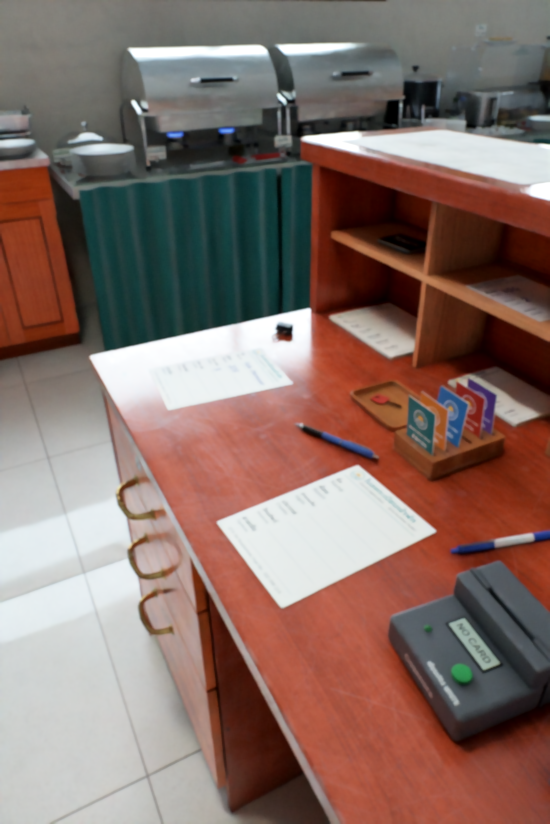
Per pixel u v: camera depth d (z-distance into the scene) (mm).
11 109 2754
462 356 1070
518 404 918
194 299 2781
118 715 1306
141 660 1420
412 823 439
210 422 899
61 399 2453
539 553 664
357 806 450
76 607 1555
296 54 2772
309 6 3133
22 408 2397
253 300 2922
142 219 2537
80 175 2561
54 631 1493
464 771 470
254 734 1043
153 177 2487
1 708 1323
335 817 450
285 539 687
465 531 695
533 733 494
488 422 806
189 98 2567
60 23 2687
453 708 477
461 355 1073
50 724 1291
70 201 3050
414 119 3082
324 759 479
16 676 1389
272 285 2966
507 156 902
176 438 865
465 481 773
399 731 497
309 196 2792
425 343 1017
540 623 512
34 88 2756
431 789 459
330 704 518
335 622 590
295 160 2791
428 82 3203
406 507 730
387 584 630
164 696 1342
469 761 476
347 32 3286
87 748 1246
